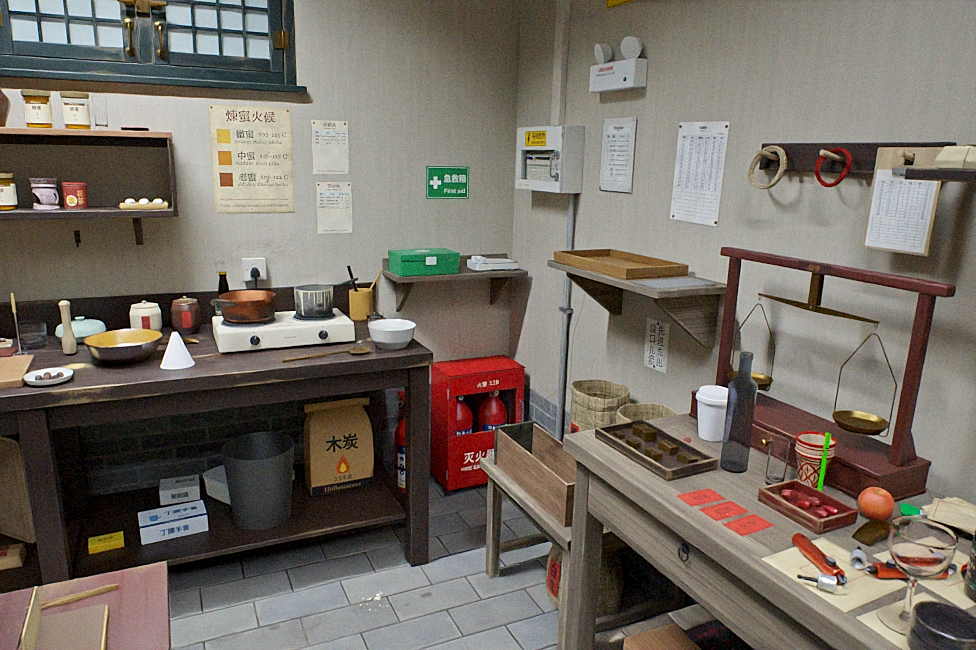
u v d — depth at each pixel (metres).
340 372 2.236
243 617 2.257
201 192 2.571
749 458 1.619
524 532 2.820
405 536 2.591
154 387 2.002
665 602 2.190
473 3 2.844
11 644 0.975
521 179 2.850
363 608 2.320
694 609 2.039
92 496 2.612
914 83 1.446
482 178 3.043
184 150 2.514
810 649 1.119
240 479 2.347
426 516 2.532
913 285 1.349
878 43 1.510
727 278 1.805
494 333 3.253
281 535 2.383
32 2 2.243
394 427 3.143
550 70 2.760
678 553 1.395
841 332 1.657
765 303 1.863
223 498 2.585
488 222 3.106
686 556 1.374
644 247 2.313
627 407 2.234
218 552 2.281
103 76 2.328
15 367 2.010
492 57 2.933
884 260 1.542
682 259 2.148
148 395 2.000
